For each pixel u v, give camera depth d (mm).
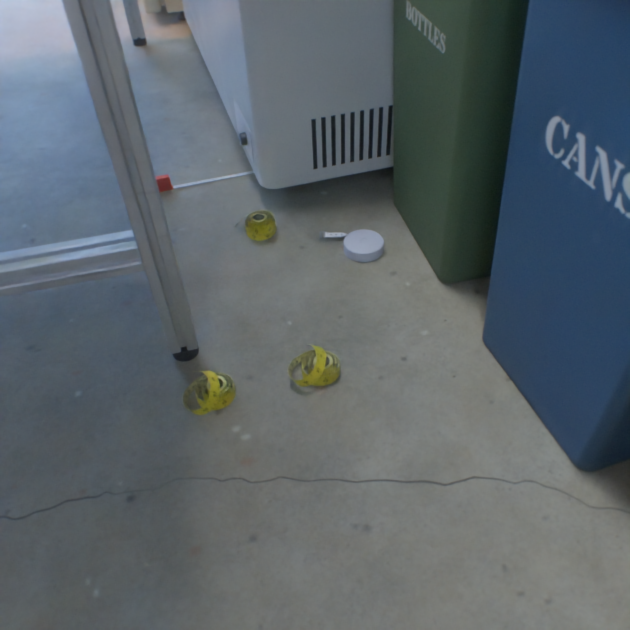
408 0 863
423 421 821
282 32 955
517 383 845
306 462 782
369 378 876
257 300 998
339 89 1048
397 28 931
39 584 684
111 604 666
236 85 1141
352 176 1249
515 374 843
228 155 1323
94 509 746
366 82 1054
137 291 1023
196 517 734
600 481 750
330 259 1066
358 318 962
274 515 733
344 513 731
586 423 709
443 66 799
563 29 556
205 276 1044
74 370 905
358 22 979
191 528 724
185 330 866
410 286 1010
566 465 767
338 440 804
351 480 762
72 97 1547
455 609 651
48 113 1490
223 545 708
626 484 746
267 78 998
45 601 670
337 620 647
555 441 792
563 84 577
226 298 1004
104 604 666
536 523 715
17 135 1417
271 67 988
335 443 801
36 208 1205
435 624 641
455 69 766
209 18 1283
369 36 1000
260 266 1058
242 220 1155
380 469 772
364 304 983
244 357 912
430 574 677
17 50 1778
